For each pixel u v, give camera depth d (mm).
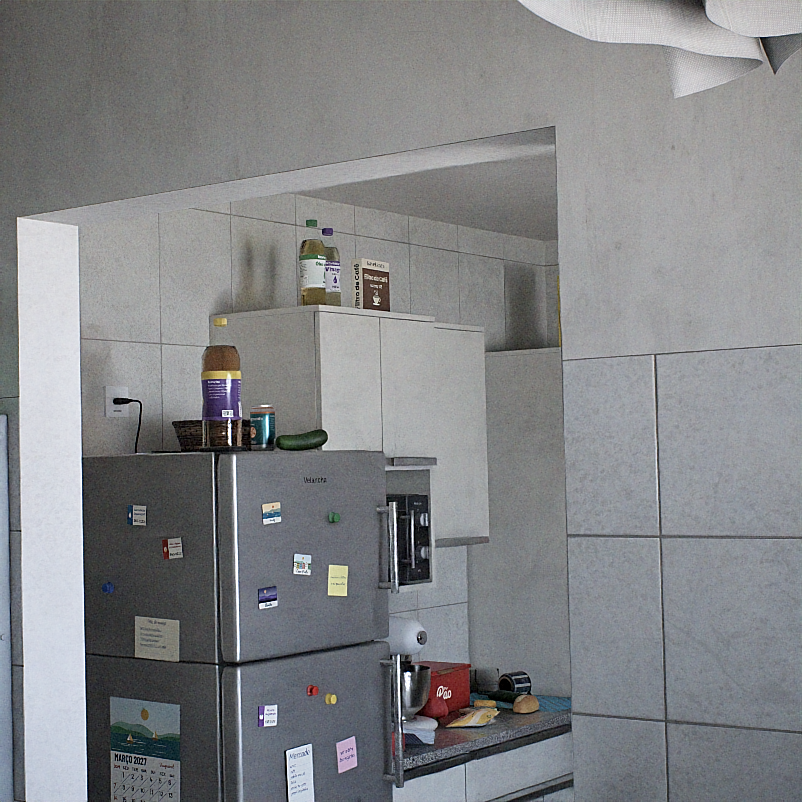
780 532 1668
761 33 997
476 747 4634
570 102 1832
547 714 5057
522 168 4662
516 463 5580
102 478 3976
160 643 3841
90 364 4290
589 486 1806
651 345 1764
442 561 5574
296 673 3862
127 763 3901
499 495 5620
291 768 3820
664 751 1744
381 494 4168
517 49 1877
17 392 2401
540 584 5512
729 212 1711
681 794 1730
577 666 1811
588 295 1813
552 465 5492
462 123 1922
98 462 3985
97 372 4309
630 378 1777
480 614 5658
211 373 3925
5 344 2419
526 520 5551
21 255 2412
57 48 2362
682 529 1735
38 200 2380
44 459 2431
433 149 1963
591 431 1806
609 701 1785
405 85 1974
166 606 3834
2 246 2428
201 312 4648
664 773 1743
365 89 2012
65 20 2353
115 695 3934
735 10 988
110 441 4336
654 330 1762
